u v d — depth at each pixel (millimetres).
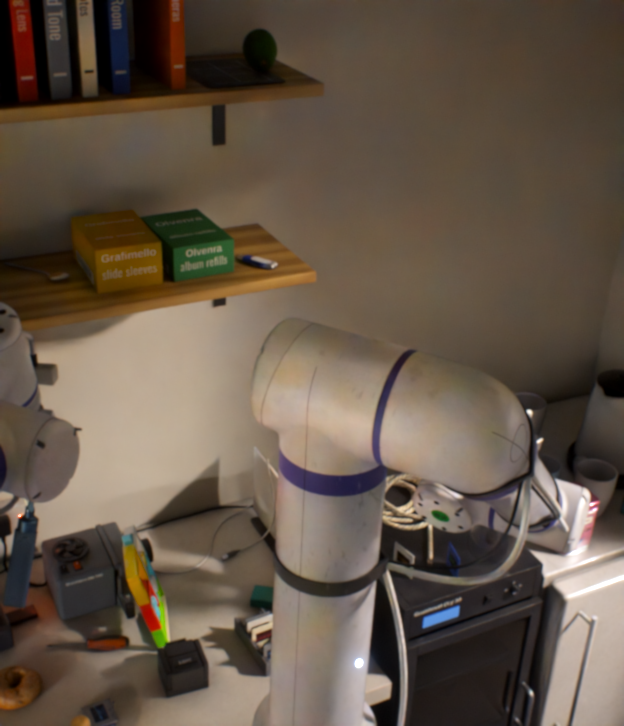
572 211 2270
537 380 2471
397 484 2023
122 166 1742
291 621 1111
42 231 1729
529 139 2122
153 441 2032
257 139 1835
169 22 1448
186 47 1699
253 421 2125
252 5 1718
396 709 1818
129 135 1723
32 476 1115
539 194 2203
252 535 2096
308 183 1926
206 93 1487
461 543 1876
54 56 1393
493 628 1820
